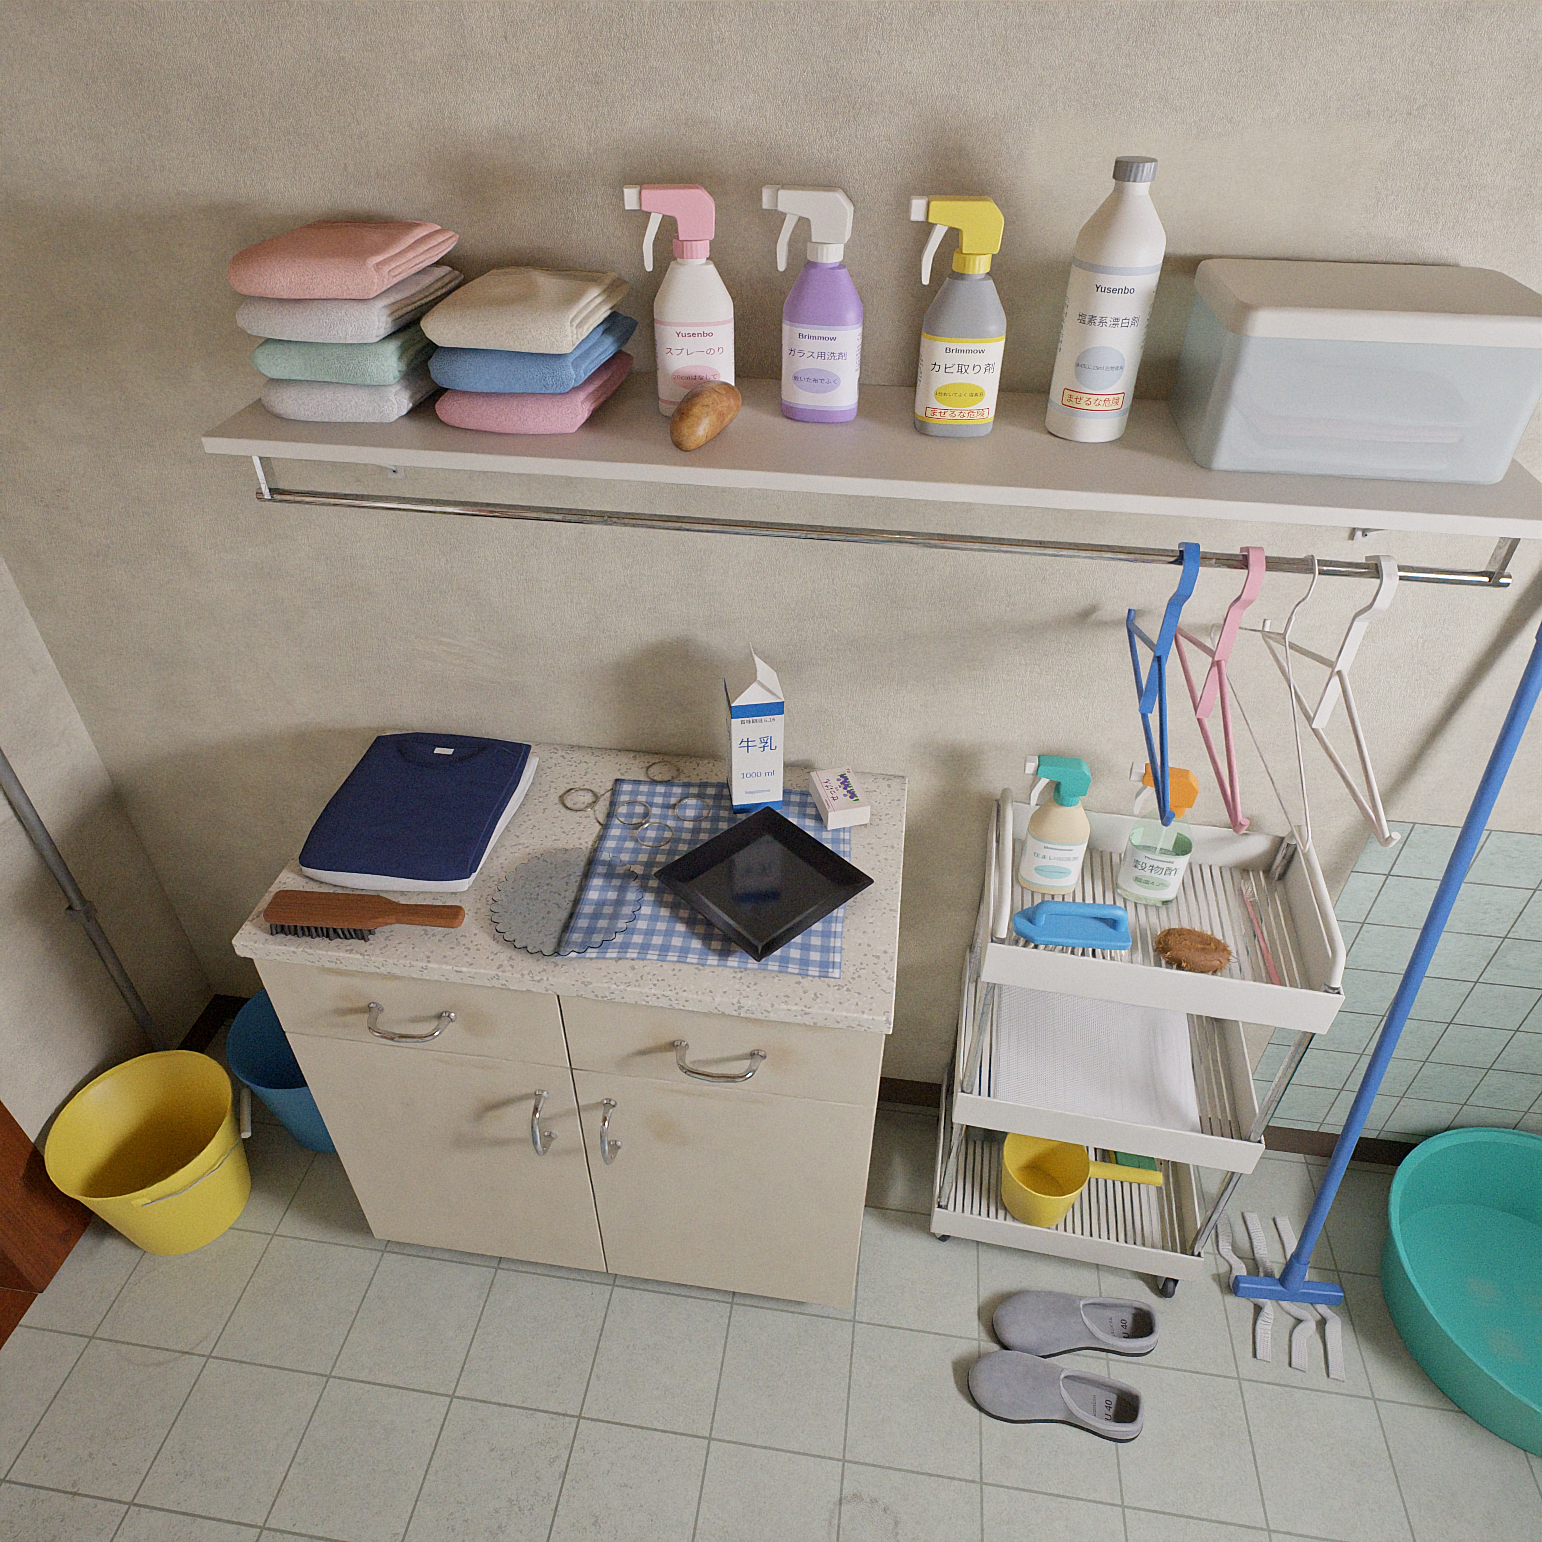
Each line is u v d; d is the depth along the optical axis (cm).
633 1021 127.1
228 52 108.2
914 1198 186.5
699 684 148.5
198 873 189.7
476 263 117.6
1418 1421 158.8
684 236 100.3
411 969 125.2
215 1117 187.3
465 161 111.3
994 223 95.3
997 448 104.3
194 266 122.3
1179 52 97.1
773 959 125.1
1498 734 135.5
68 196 119.4
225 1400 160.1
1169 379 114.7
